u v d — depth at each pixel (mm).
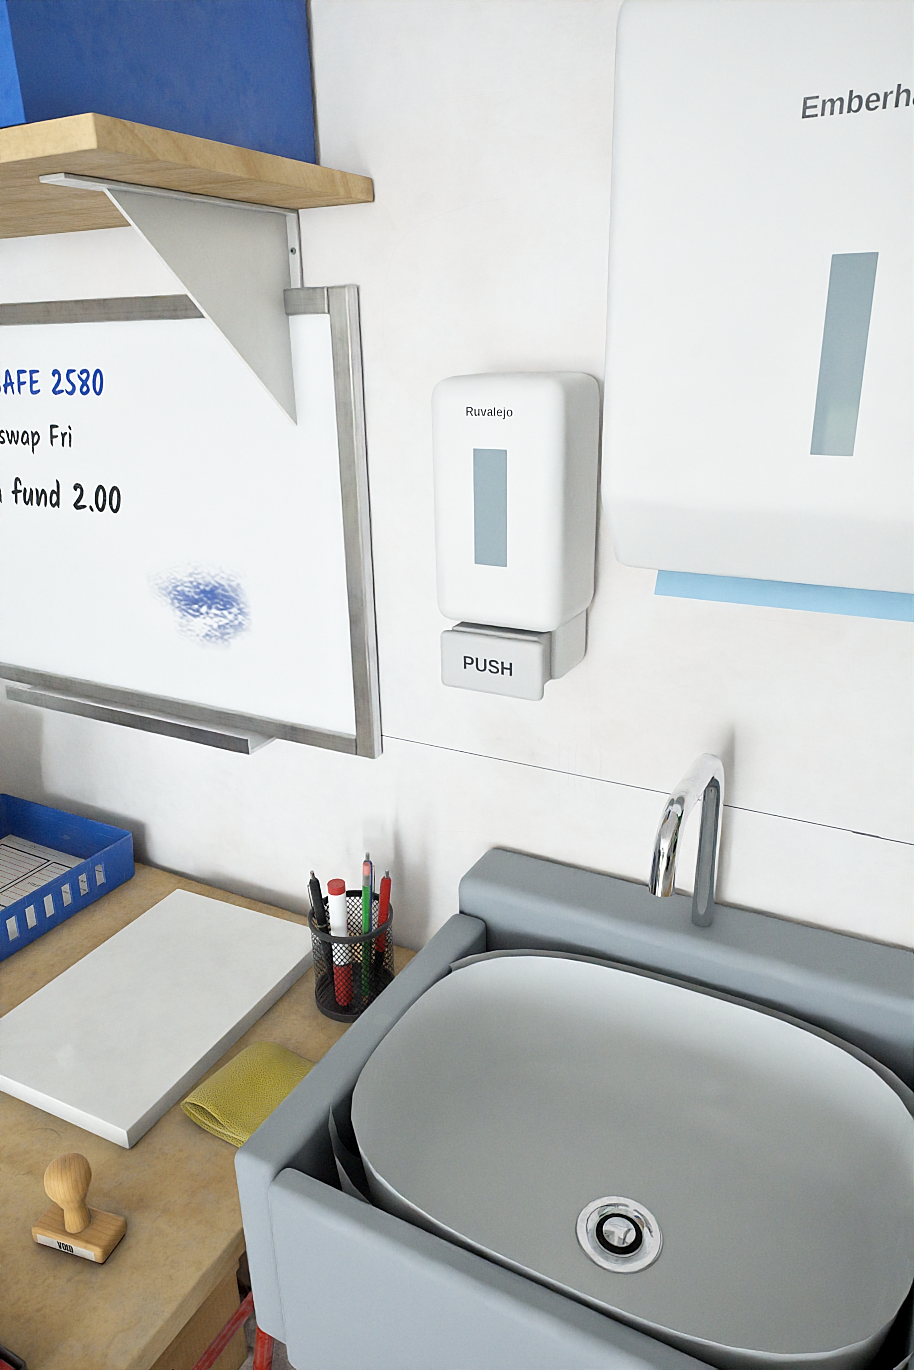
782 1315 624
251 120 704
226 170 619
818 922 789
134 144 552
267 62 709
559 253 713
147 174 617
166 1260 674
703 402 572
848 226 507
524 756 875
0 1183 739
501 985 806
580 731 838
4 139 560
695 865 778
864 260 508
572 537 711
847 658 708
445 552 734
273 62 714
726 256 540
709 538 614
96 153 545
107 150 538
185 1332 1206
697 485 590
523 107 692
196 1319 1223
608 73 658
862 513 550
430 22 703
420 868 982
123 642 1070
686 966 774
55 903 1052
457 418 692
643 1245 677
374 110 745
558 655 752
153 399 933
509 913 845
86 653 1107
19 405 1026
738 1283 648
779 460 562
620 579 774
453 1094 786
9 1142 777
